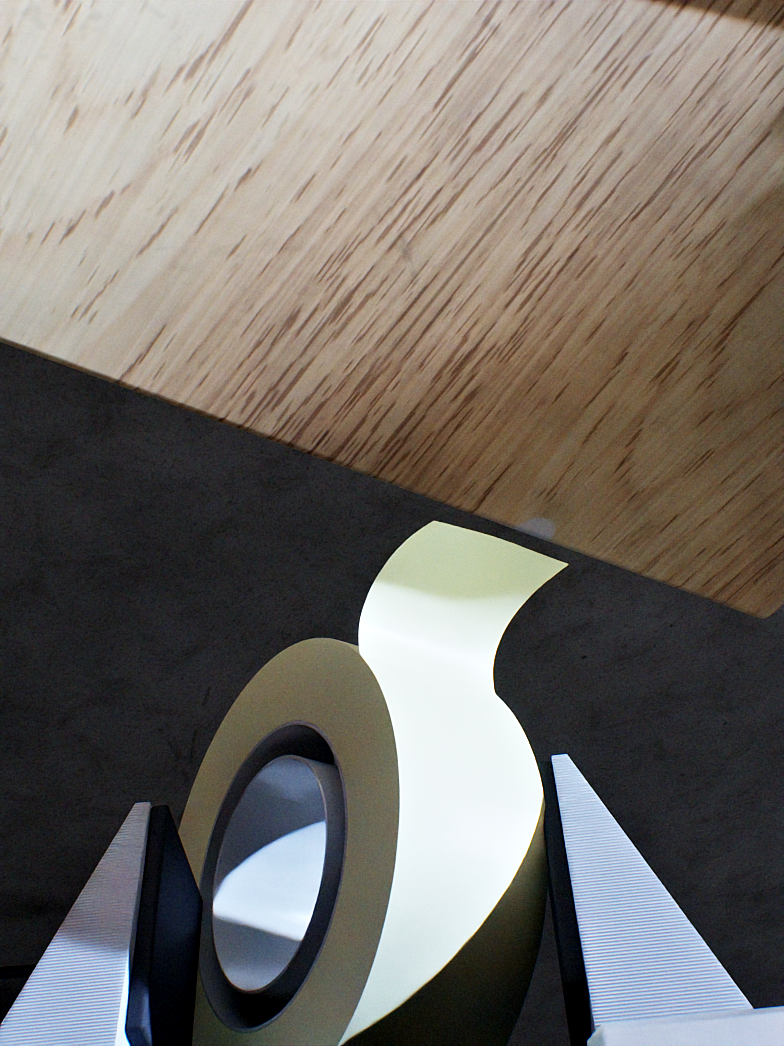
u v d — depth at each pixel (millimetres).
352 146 258
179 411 1345
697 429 334
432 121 258
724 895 2361
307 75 246
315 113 251
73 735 1652
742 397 330
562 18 250
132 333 276
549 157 270
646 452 335
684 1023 127
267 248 269
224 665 1628
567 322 300
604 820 151
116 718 1649
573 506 343
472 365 303
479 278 286
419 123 258
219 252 267
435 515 1533
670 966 136
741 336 316
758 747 2045
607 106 265
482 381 307
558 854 150
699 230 291
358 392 300
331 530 1511
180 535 1463
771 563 378
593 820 152
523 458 327
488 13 246
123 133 245
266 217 264
